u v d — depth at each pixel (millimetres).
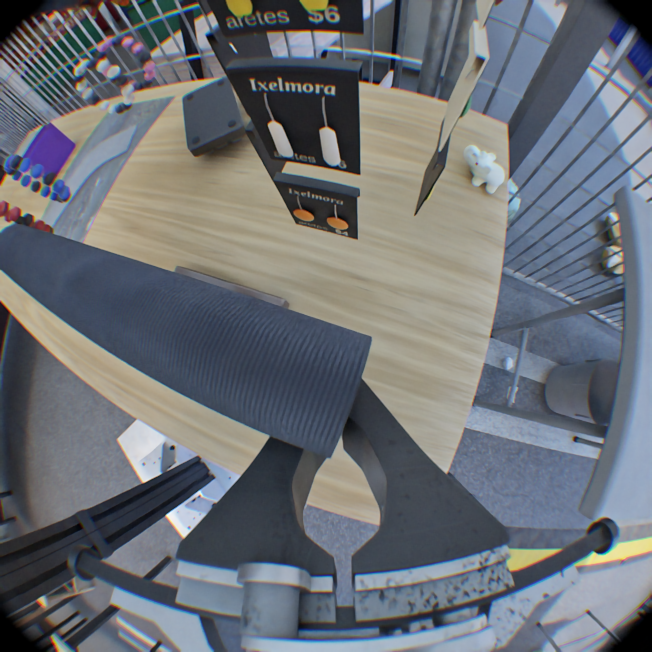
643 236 213
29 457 1040
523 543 758
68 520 168
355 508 208
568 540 722
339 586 827
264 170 266
